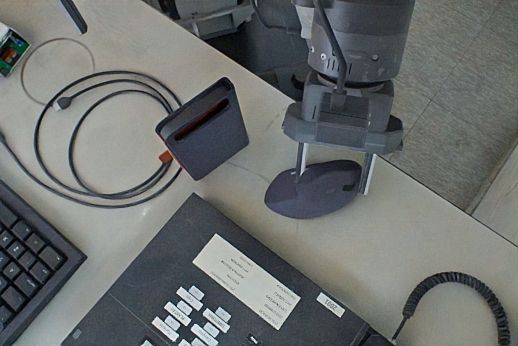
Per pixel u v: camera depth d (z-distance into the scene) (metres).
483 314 0.504
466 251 0.523
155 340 0.471
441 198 0.541
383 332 0.506
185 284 0.494
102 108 0.601
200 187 0.564
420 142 1.325
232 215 0.552
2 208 0.546
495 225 0.951
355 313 0.489
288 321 0.482
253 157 0.570
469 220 0.532
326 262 0.530
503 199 1.021
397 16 0.389
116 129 0.592
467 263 0.520
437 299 0.511
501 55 1.382
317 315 0.486
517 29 1.401
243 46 1.255
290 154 0.568
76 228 0.560
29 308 0.514
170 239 0.512
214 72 0.605
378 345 0.457
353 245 0.533
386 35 0.396
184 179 0.568
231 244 0.512
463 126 1.330
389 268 0.524
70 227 0.561
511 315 0.502
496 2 1.431
